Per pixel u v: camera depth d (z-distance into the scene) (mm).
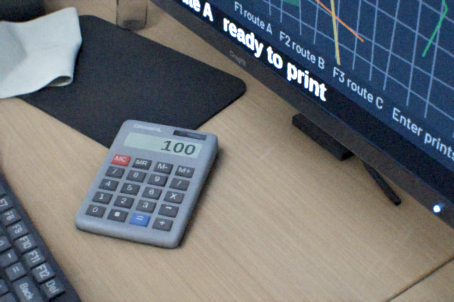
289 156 807
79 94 890
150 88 896
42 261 666
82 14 1039
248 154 811
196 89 893
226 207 751
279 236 721
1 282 650
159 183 748
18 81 909
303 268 690
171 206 727
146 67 929
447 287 668
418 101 515
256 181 779
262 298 665
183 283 679
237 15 661
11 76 916
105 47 966
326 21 564
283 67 634
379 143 568
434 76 492
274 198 760
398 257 697
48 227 733
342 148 797
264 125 847
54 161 807
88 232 728
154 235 706
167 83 903
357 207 748
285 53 624
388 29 511
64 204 757
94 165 801
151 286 677
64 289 641
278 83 652
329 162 799
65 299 639
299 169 791
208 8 696
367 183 774
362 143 588
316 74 601
